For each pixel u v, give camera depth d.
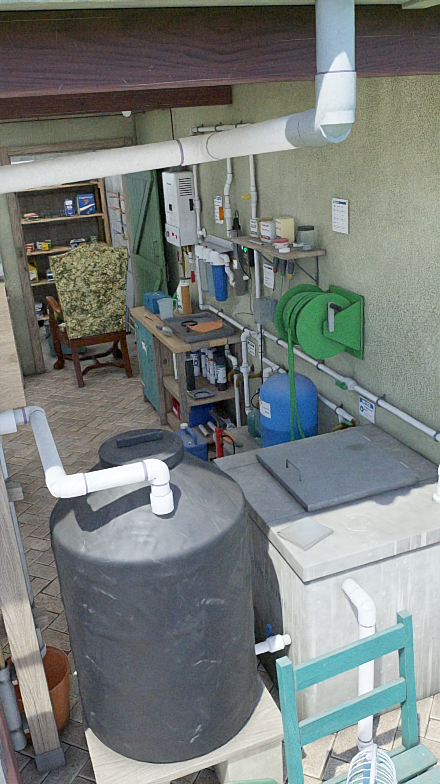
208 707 2.045
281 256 3.267
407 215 2.641
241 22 1.464
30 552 3.767
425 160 2.477
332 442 2.937
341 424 3.248
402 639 1.823
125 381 6.254
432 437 2.760
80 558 1.865
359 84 2.778
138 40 1.406
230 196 4.347
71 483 1.739
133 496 1.897
